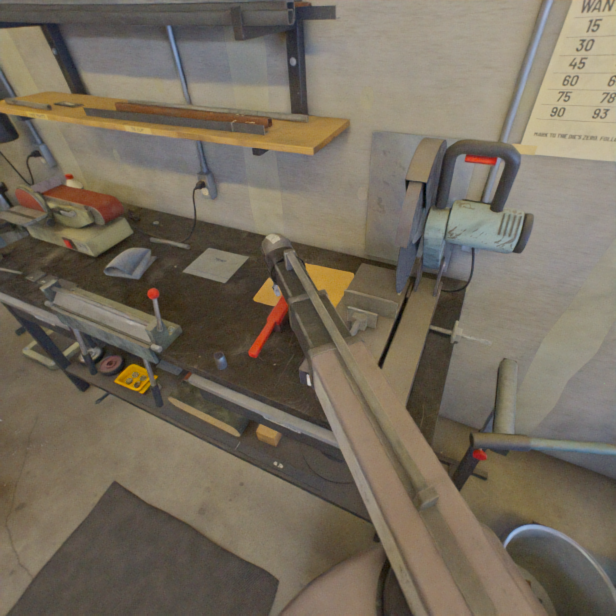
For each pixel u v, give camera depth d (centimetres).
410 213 69.0
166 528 148.8
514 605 32.8
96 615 129.7
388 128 105.5
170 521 150.7
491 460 165.0
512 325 129.9
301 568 137.1
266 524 148.8
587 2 73.7
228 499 156.7
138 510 154.5
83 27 129.5
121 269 133.6
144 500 157.8
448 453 168.2
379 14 89.5
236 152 134.5
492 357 143.5
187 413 165.6
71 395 201.2
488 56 85.6
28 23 126.6
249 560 139.7
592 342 120.6
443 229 81.9
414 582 34.8
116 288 130.8
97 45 131.6
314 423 90.8
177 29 114.5
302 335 62.6
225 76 117.3
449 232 82.2
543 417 152.3
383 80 98.2
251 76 113.5
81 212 138.8
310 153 87.9
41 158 185.1
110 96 144.1
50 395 201.8
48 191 149.2
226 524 149.4
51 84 154.3
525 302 121.9
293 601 45.7
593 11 74.1
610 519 146.3
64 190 149.5
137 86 135.2
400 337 97.6
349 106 106.4
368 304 103.6
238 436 155.0
